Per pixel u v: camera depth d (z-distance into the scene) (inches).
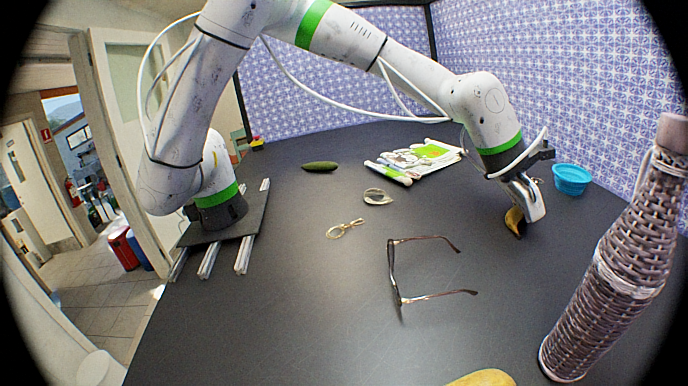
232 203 25.08
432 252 18.57
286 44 50.61
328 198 29.21
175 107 12.89
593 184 21.14
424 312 13.93
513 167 15.98
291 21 15.40
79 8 30.90
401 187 28.77
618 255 4.89
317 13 16.04
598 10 13.67
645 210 4.11
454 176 29.07
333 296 16.42
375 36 17.39
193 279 19.34
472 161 19.79
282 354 12.62
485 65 38.37
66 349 22.57
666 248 3.51
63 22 27.03
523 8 24.10
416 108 61.32
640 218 4.26
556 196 21.08
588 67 18.11
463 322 12.56
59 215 83.21
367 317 14.43
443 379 9.79
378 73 19.52
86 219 97.36
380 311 14.68
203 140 15.87
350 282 17.37
